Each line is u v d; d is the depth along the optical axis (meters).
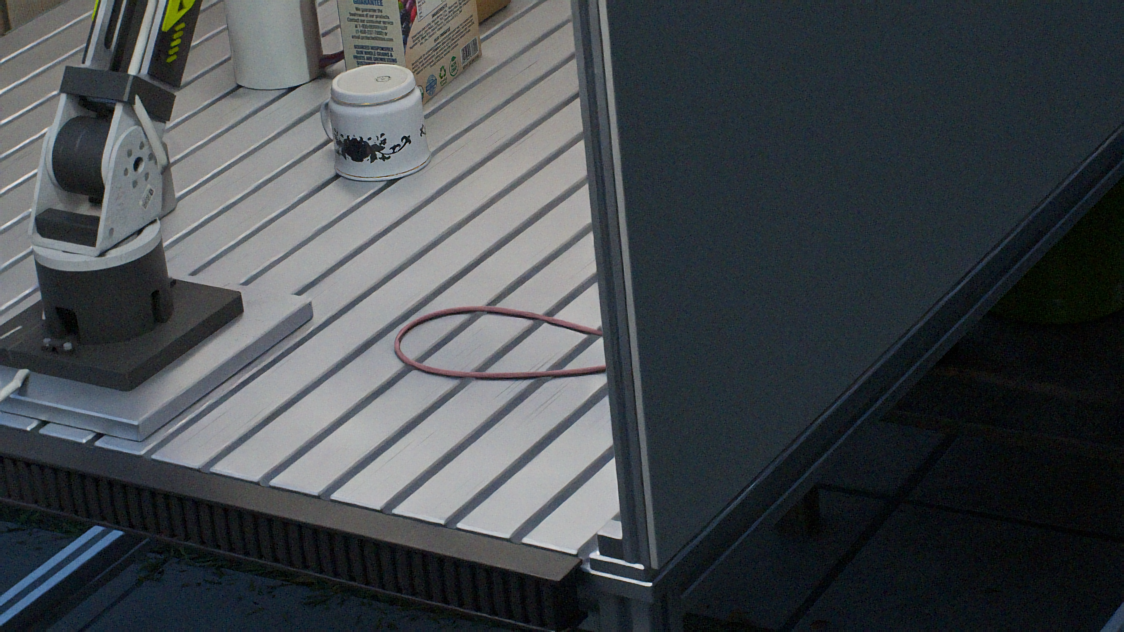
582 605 2.078
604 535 2.020
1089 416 3.335
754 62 2.010
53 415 2.265
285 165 2.660
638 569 2.016
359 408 2.258
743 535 2.141
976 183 2.342
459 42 2.801
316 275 2.457
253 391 2.286
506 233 2.493
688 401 2.005
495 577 2.043
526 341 2.318
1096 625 3.299
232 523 2.152
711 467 2.047
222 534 2.162
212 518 2.163
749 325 2.062
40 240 2.303
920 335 2.313
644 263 1.928
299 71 2.816
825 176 2.123
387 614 3.449
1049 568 3.409
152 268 2.306
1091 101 2.512
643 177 1.910
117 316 2.298
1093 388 3.390
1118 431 3.300
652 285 1.941
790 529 3.526
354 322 2.374
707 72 1.959
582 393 2.236
